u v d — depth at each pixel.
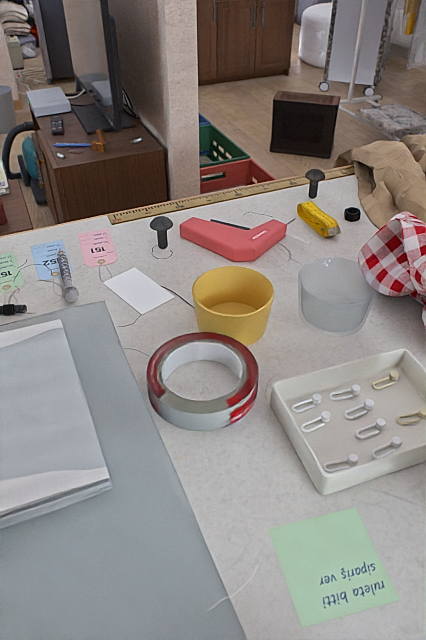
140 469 0.458
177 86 1.679
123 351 0.571
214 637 0.356
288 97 2.976
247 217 0.787
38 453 0.439
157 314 0.617
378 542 0.406
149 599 0.375
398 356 0.532
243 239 0.699
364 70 3.816
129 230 0.761
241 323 0.545
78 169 1.771
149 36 1.718
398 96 3.937
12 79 3.655
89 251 0.719
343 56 3.810
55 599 0.375
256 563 0.394
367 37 3.675
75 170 1.769
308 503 0.432
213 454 0.469
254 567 0.392
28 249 0.726
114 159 1.799
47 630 0.359
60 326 0.565
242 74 4.160
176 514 0.426
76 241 0.740
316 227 0.751
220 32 3.892
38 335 0.552
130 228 0.766
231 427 0.492
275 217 0.786
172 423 0.492
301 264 0.692
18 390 0.492
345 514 0.423
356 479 0.435
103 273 0.681
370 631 0.357
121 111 2.104
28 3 4.951
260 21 3.955
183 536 0.411
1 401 0.482
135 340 0.584
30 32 5.093
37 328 0.561
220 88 4.096
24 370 0.512
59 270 0.686
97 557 0.399
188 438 0.483
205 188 2.437
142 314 0.616
